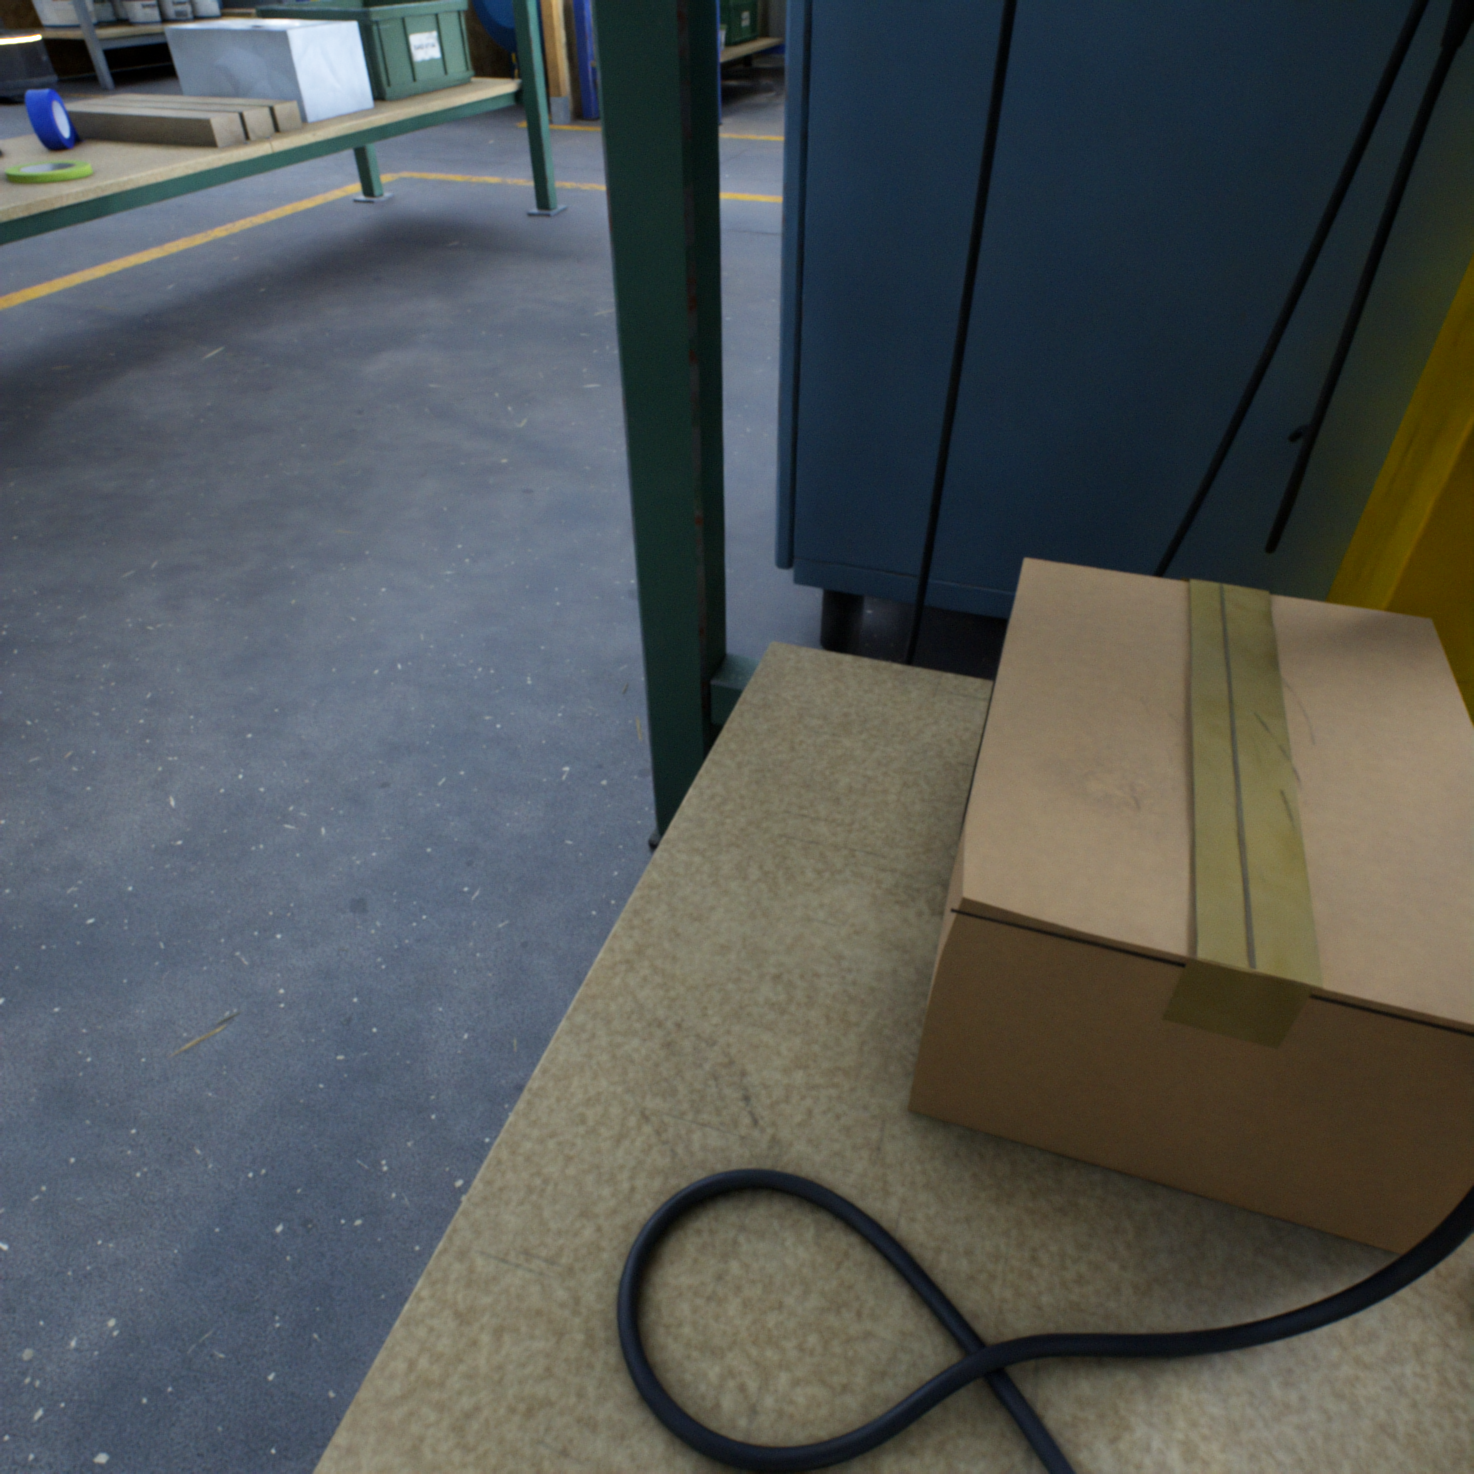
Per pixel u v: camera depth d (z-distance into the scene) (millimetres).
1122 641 476
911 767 618
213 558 1228
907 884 543
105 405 1624
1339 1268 387
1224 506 805
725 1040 467
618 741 950
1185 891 353
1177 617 493
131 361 1788
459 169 3196
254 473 1419
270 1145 636
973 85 688
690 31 479
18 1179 619
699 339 570
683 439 604
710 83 514
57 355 1815
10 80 4338
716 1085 449
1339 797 391
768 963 502
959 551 902
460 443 1500
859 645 1072
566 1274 386
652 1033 470
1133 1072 374
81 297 2100
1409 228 660
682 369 577
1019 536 875
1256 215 682
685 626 690
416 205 2784
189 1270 577
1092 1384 356
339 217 2672
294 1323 555
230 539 1266
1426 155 635
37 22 4992
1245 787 394
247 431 1538
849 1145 427
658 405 596
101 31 4762
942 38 678
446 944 761
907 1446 342
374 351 1826
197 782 906
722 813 586
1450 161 633
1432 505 596
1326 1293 380
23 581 1186
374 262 2312
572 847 841
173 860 831
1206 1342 359
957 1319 366
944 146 716
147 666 1049
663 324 564
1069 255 732
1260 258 696
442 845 843
